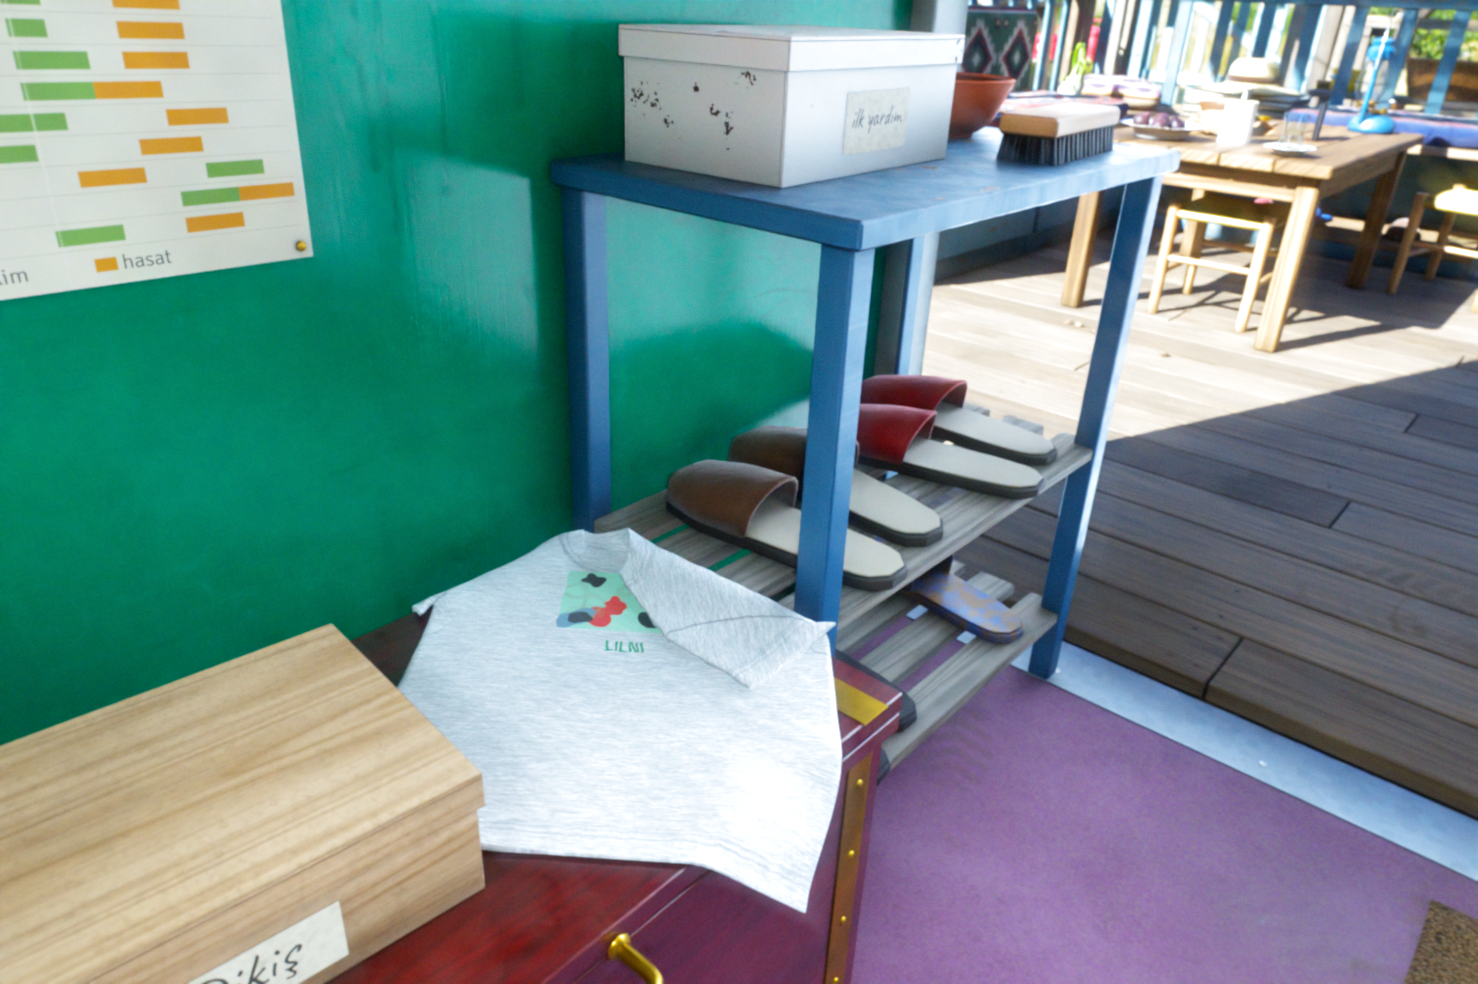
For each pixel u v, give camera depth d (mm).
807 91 718
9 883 436
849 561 862
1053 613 1234
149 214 610
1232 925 946
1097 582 1494
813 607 779
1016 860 1007
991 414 2084
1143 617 1413
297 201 674
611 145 862
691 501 925
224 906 430
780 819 602
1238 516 1706
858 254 660
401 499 816
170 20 586
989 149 965
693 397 1049
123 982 409
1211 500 1757
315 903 466
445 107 736
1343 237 3526
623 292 927
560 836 571
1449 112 5708
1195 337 2630
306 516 758
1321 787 1116
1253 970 902
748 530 904
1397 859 1028
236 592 735
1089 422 1129
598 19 811
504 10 746
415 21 698
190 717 536
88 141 575
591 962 518
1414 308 2978
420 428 808
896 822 1048
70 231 582
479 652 725
